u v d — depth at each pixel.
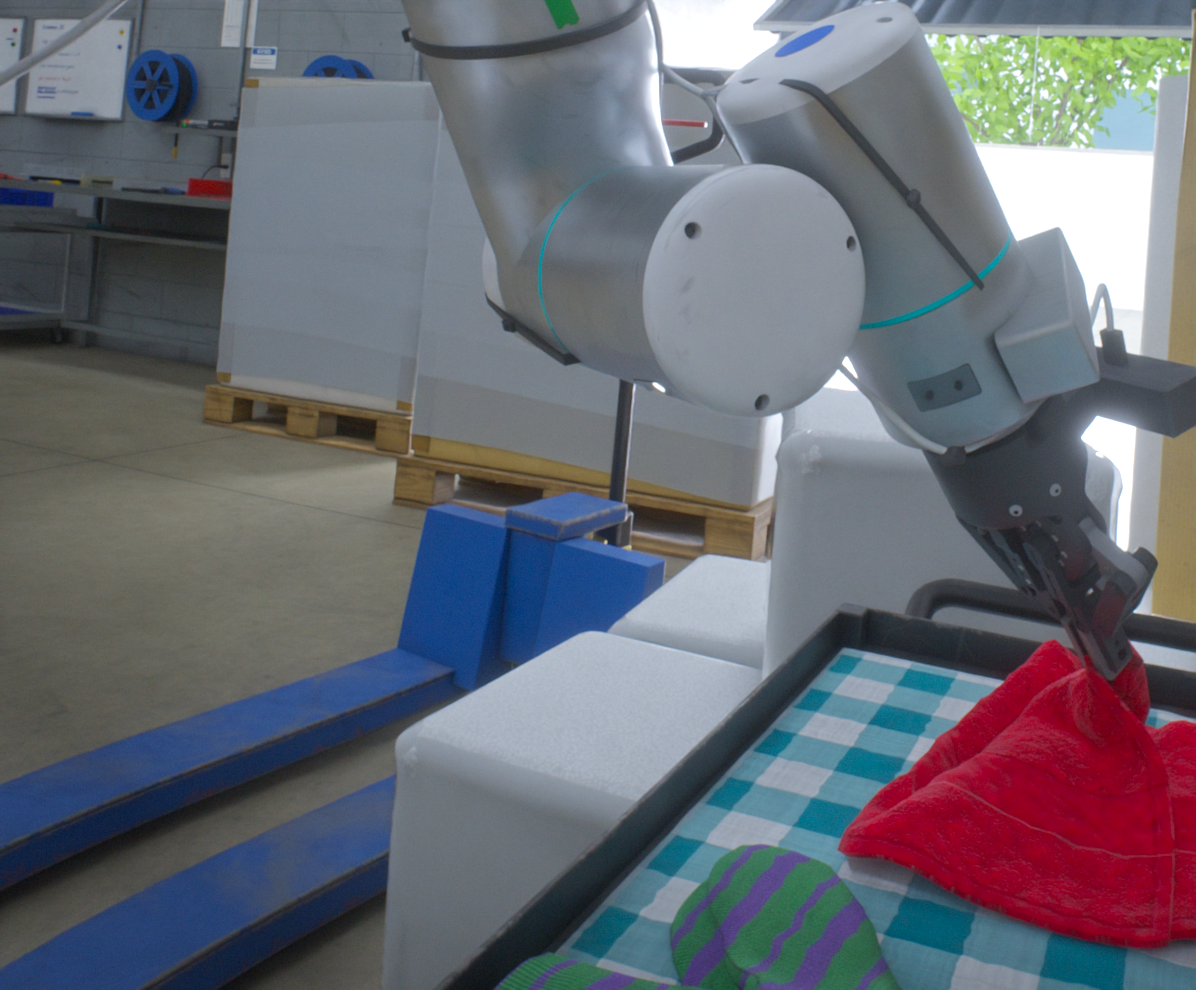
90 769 1.580
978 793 0.555
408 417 4.044
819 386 0.449
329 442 4.126
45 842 1.441
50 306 6.050
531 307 0.517
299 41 5.593
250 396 4.252
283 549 2.911
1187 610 1.610
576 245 0.473
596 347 0.468
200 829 1.603
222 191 5.197
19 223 5.439
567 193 0.516
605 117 0.512
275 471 3.699
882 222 0.471
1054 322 0.482
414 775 1.033
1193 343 1.628
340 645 2.327
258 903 1.317
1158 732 0.631
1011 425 0.507
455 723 1.070
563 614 1.977
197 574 2.661
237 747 1.685
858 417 1.187
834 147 0.459
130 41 5.949
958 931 0.490
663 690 1.185
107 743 1.821
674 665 1.253
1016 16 7.301
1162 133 3.543
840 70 0.451
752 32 8.146
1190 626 0.828
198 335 5.693
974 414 0.502
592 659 1.251
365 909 1.458
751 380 0.428
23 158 6.184
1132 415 0.559
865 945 0.455
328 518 3.223
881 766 0.641
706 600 1.472
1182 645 0.825
